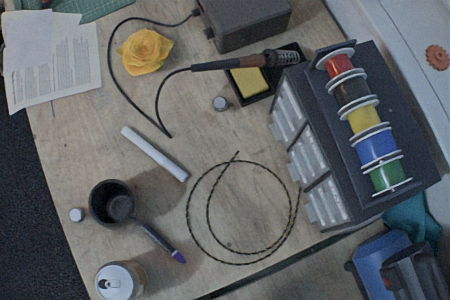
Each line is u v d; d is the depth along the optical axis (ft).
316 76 1.786
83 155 2.323
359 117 1.575
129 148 2.333
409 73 1.922
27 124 5.462
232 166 2.310
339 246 2.523
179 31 2.511
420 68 1.933
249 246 2.207
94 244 2.204
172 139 2.346
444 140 1.839
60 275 4.976
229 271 2.175
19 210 5.172
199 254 2.196
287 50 2.288
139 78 2.435
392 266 1.910
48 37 2.494
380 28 1.982
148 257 2.190
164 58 2.334
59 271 4.988
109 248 2.199
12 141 5.403
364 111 1.569
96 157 2.320
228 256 2.194
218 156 2.323
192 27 2.518
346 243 2.527
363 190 1.666
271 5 2.245
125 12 2.549
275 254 2.196
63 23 2.523
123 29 2.517
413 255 1.852
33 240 5.079
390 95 1.786
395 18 2.000
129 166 2.309
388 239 2.153
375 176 1.545
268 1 2.251
